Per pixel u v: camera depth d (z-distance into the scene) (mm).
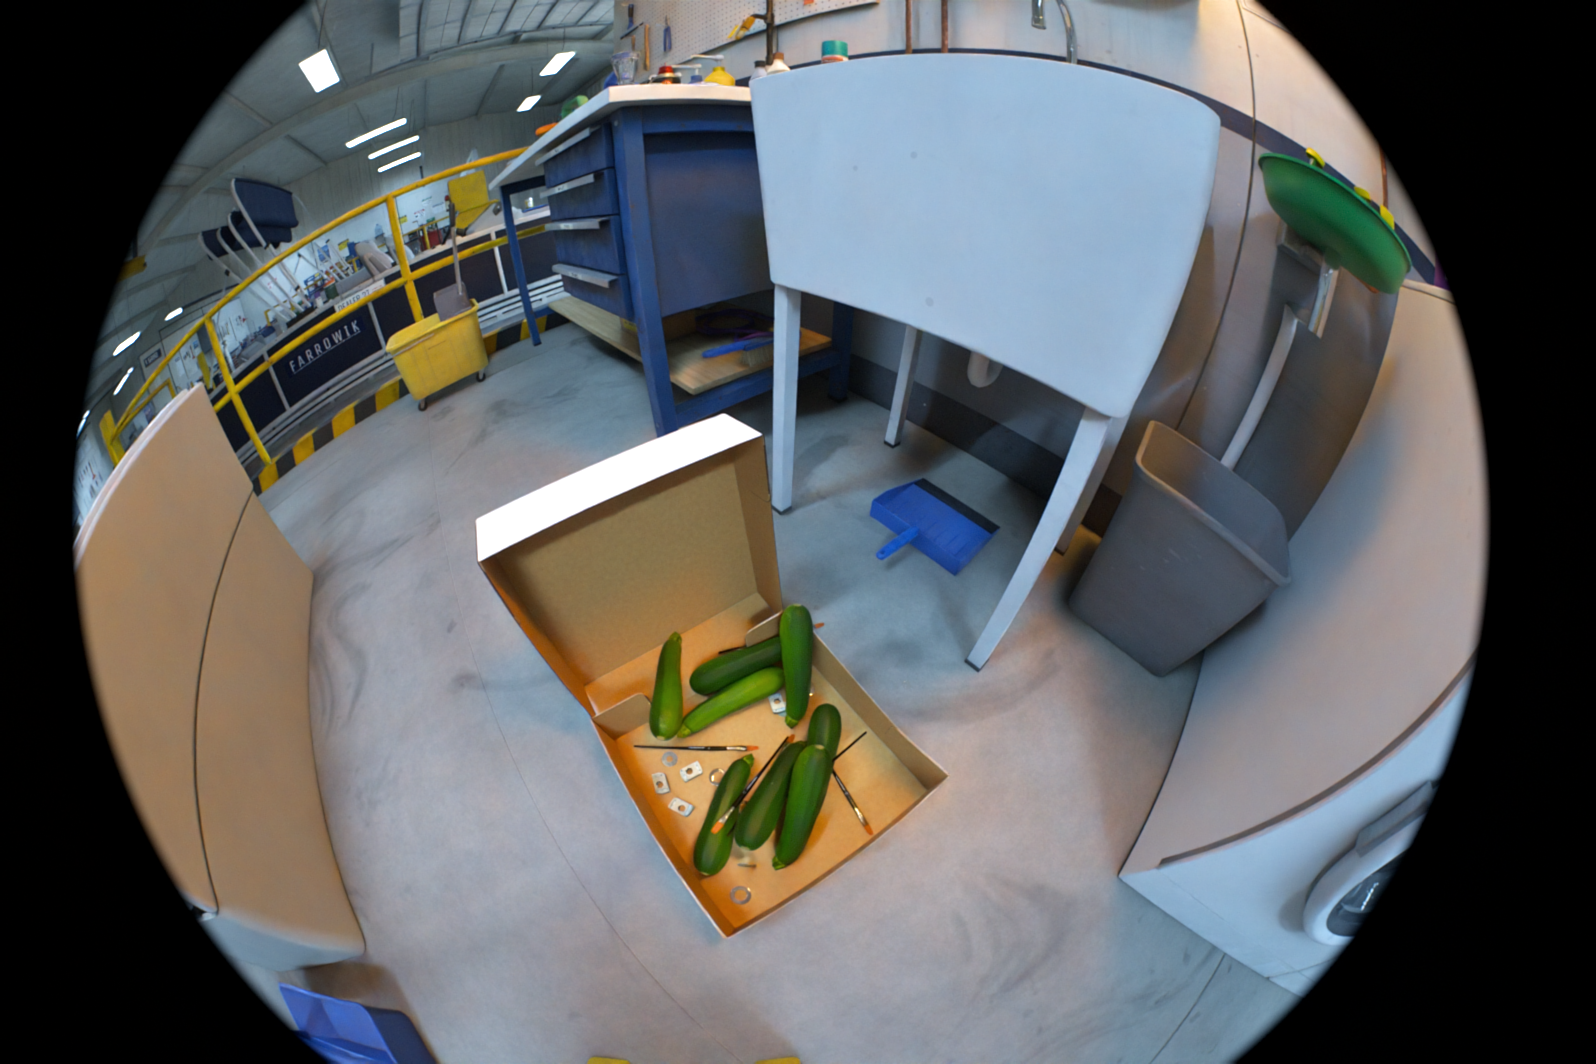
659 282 816
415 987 212
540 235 2708
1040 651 734
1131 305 273
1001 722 642
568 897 432
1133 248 241
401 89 2684
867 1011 319
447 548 927
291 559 715
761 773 580
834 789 581
